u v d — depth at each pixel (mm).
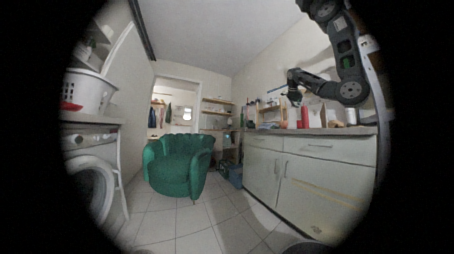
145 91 1181
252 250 281
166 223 410
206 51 1466
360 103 116
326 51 522
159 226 369
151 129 2539
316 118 620
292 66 887
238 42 1252
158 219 421
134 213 389
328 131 321
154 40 1038
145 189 701
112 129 353
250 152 906
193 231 397
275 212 545
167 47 1248
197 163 650
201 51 1458
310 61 683
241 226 463
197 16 797
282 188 514
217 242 338
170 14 706
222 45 1330
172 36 1047
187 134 1321
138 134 1074
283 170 544
